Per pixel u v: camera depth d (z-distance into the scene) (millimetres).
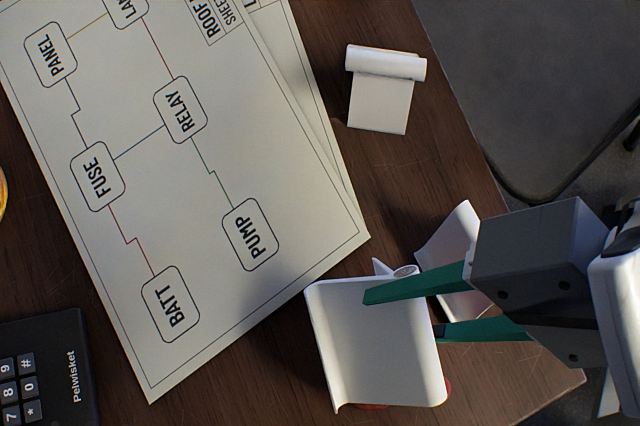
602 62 1249
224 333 856
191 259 875
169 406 839
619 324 367
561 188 1191
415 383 589
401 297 551
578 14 1270
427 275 531
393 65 846
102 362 849
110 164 900
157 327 856
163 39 937
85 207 887
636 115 1274
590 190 1690
